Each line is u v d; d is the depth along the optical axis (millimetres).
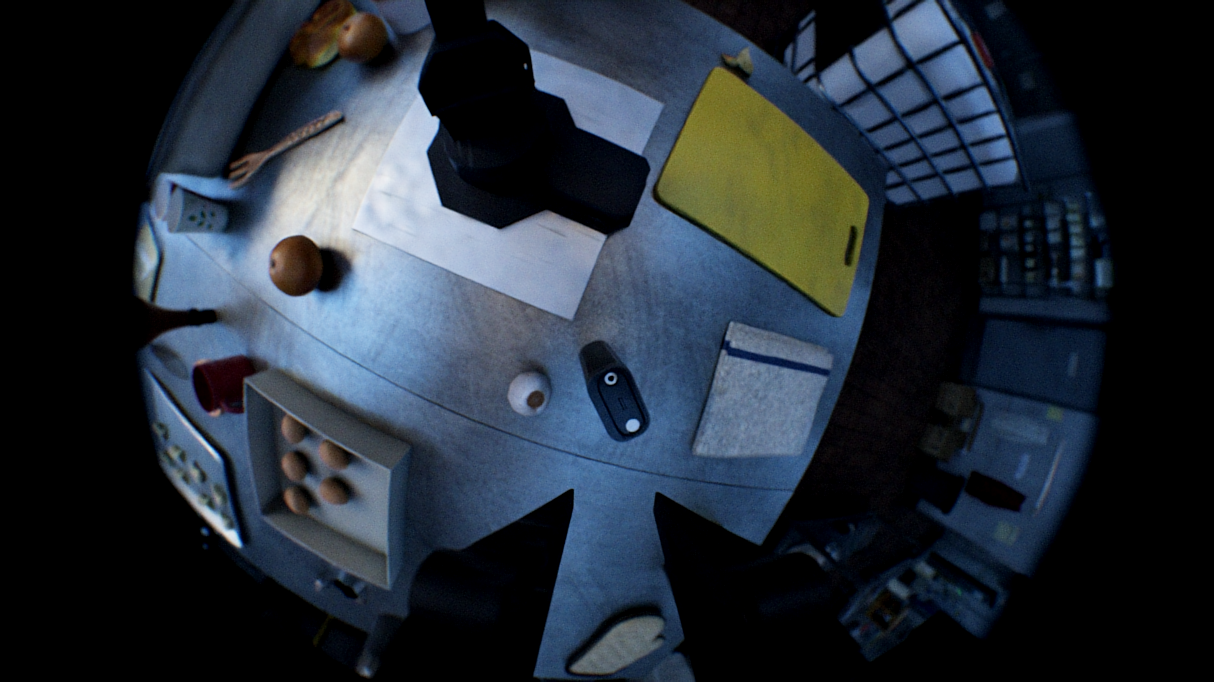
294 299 277
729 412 413
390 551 268
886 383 1866
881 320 1787
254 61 155
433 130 307
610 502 403
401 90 298
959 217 2270
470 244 331
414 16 260
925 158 892
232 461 222
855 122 968
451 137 245
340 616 271
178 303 176
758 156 414
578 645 409
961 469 1850
